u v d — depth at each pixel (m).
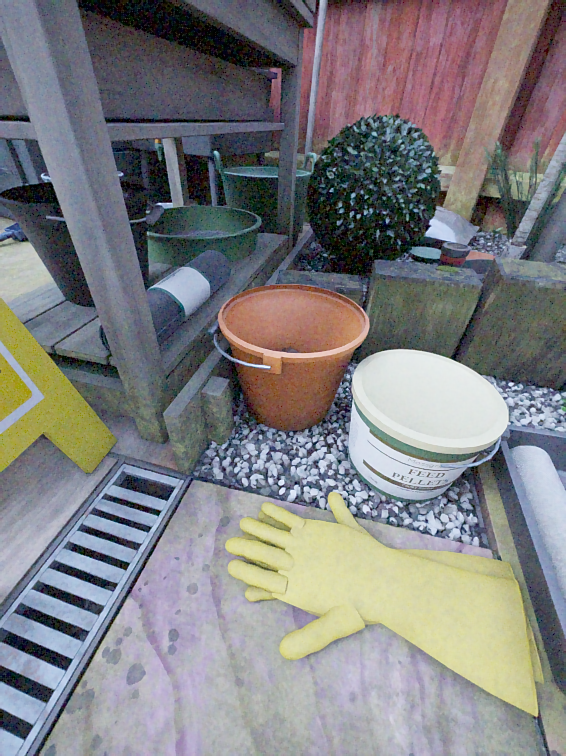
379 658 0.309
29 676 0.308
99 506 0.442
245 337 0.564
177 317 0.560
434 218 1.033
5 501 0.444
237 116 0.716
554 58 0.966
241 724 0.278
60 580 0.371
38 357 0.407
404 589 0.331
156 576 0.375
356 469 0.473
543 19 0.898
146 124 0.393
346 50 1.232
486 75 0.991
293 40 0.753
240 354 0.450
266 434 0.537
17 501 0.444
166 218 1.001
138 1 0.660
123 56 0.397
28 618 0.379
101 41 0.365
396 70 1.181
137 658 0.317
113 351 0.423
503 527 0.403
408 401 0.399
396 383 0.426
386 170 0.623
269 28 0.614
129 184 0.667
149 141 1.316
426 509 0.436
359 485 0.464
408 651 0.312
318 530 0.379
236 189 1.133
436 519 0.428
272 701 0.288
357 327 0.499
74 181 0.298
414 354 0.477
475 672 0.287
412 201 0.656
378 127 0.632
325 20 1.130
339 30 1.211
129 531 0.417
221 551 0.394
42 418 0.411
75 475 0.478
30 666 0.313
